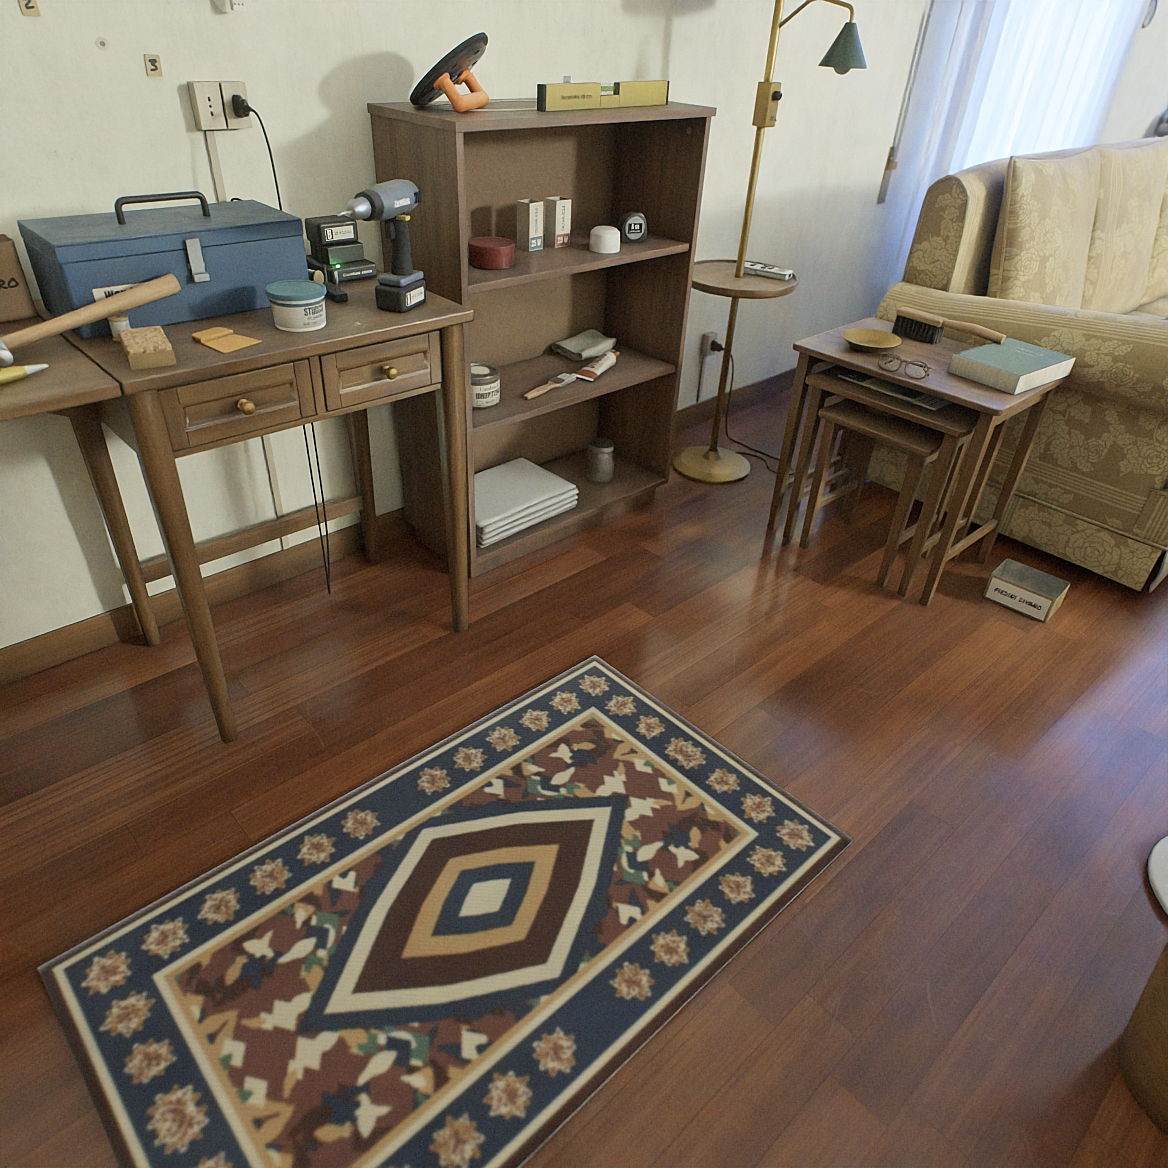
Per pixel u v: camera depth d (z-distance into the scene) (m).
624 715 1.782
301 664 1.887
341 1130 1.117
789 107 2.673
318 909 1.379
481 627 2.026
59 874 1.423
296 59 1.651
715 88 2.425
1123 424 2.120
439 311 1.569
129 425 1.312
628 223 2.112
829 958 1.354
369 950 1.324
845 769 1.694
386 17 1.730
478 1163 1.087
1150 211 2.766
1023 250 2.314
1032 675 1.967
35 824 1.505
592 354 2.339
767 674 1.927
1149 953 1.391
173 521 1.393
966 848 1.547
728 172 2.614
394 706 1.788
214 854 1.467
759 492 2.660
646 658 1.956
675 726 1.757
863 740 1.765
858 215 3.203
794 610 2.139
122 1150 1.086
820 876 1.482
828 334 2.233
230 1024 1.223
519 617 2.065
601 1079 1.177
